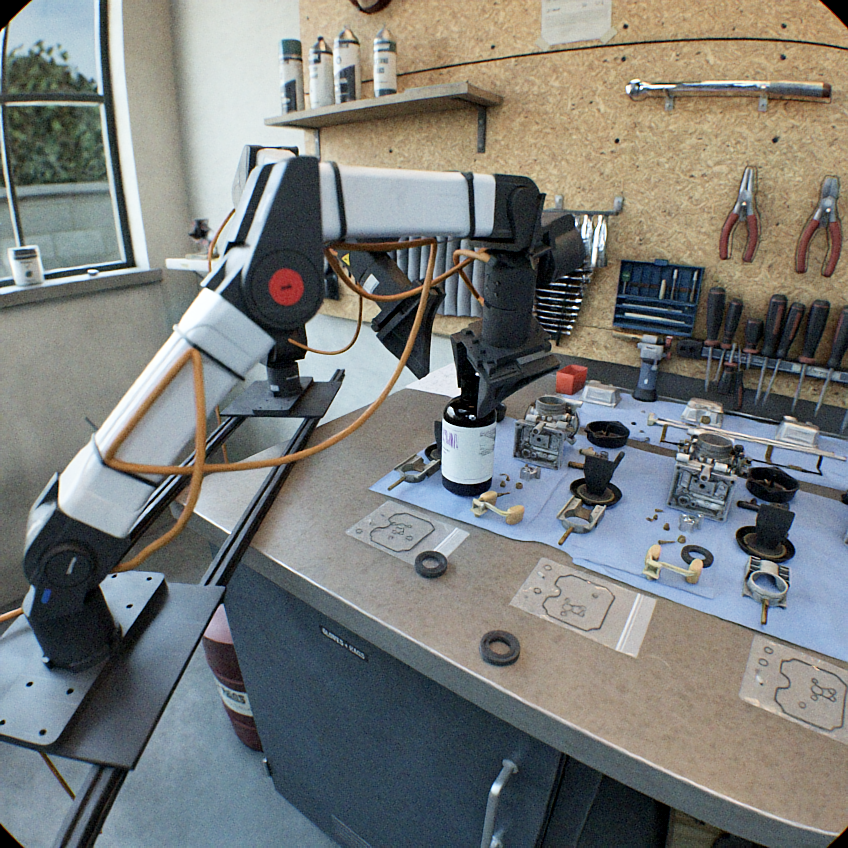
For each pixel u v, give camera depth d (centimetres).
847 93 69.1
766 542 57.3
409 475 72.8
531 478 74.6
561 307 110.0
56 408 167.6
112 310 176.2
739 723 37.4
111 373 181.6
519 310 54.3
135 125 164.4
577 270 106.0
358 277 67.3
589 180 100.4
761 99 77.7
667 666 43.3
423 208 42.7
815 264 82.0
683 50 82.0
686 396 105.1
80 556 34.3
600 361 113.7
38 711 33.7
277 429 202.2
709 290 91.7
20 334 152.2
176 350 35.8
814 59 70.1
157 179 176.8
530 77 99.5
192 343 34.7
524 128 104.2
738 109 80.6
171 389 36.0
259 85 147.7
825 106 72.2
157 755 119.2
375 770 69.5
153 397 33.9
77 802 29.0
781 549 57.0
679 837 99.8
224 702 118.3
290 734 84.2
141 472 35.1
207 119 166.7
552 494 70.9
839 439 87.3
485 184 44.4
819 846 27.8
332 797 84.3
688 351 98.2
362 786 74.5
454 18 103.7
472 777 55.4
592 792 47.7
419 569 55.0
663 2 80.5
